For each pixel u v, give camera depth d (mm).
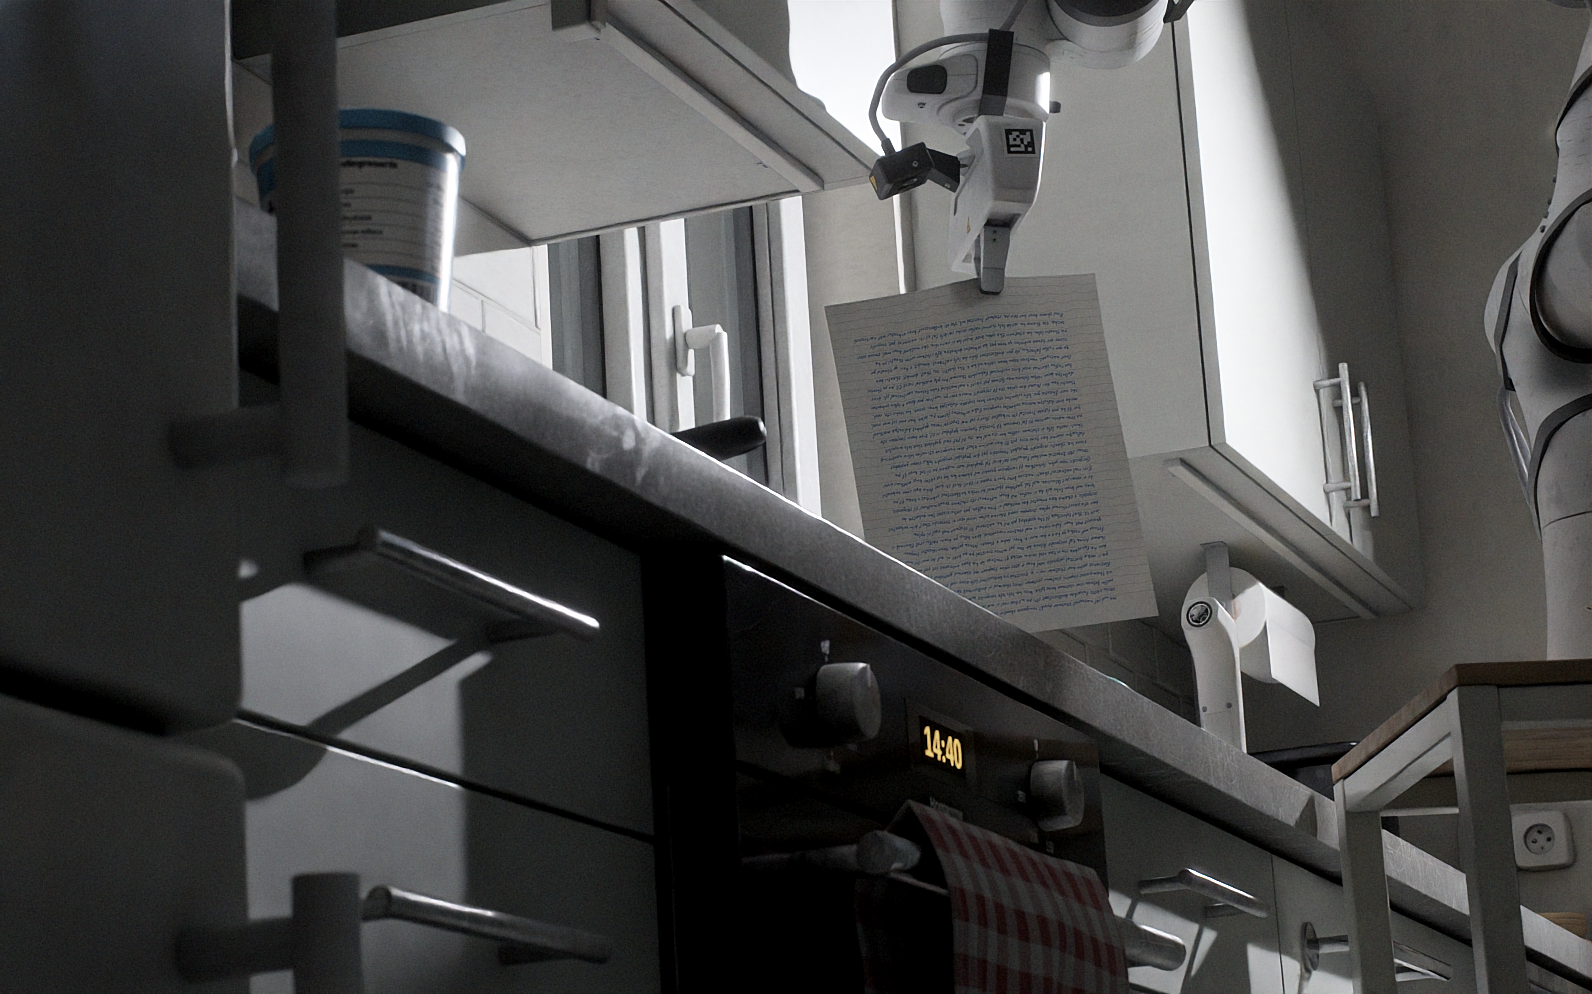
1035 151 2761
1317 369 4357
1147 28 2838
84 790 1124
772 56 2753
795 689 1830
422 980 1503
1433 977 3105
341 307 1200
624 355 3583
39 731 1106
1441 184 4915
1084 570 2786
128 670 1160
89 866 1120
